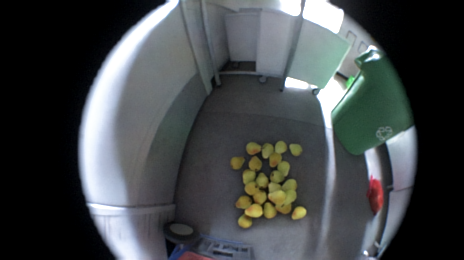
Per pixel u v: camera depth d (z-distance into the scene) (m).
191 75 0.482
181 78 0.405
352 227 0.359
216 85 0.841
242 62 1.068
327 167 0.555
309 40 0.322
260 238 0.415
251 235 0.423
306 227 0.424
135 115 0.205
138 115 0.220
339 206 0.449
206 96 0.780
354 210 0.414
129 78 0.116
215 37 0.504
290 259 0.343
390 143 0.404
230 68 0.989
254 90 0.801
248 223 0.398
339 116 0.559
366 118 0.320
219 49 0.672
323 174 0.539
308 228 0.420
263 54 0.534
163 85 0.302
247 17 0.349
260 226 0.443
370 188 0.442
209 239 0.382
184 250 0.235
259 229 0.436
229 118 0.682
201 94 0.678
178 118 0.485
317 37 0.271
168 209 0.395
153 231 0.241
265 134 0.636
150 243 0.186
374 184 0.411
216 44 0.579
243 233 0.428
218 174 0.545
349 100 0.430
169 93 0.361
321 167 0.556
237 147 0.603
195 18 0.183
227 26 0.445
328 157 0.580
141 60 0.122
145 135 0.276
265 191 0.514
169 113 0.402
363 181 0.493
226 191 0.513
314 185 0.517
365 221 0.341
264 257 0.363
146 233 0.194
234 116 0.688
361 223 0.347
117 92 0.092
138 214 0.191
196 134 0.637
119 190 0.136
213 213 0.466
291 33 0.318
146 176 0.287
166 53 0.218
